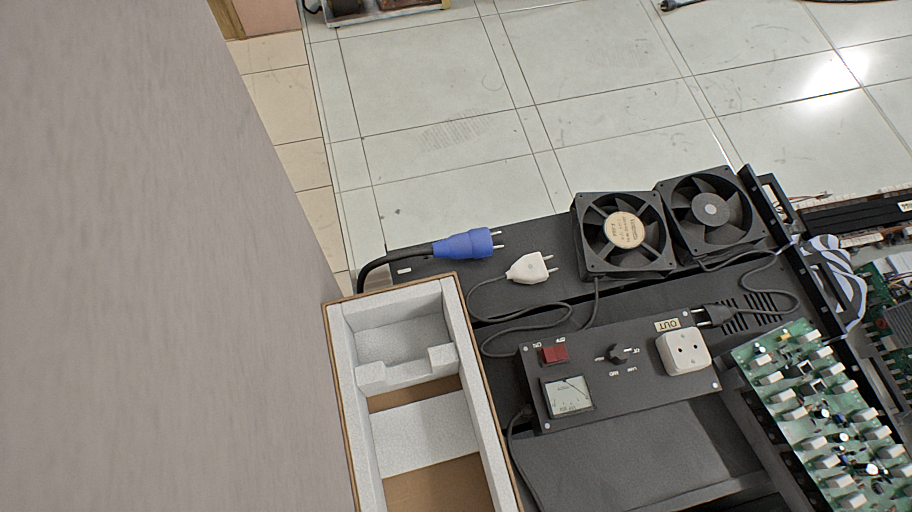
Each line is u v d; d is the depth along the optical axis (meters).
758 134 1.491
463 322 0.604
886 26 1.696
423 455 0.614
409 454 0.614
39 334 0.122
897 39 1.674
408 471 0.614
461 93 1.502
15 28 0.139
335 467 0.468
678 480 0.653
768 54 1.621
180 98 0.264
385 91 1.492
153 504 0.154
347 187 1.357
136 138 0.200
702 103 1.528
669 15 1.671
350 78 1.505
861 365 0.698
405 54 1.552
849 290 1.048
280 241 0.448
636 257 0.746
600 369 0.636
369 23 1.597
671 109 1.513
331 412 0.514
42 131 0.141
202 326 0.225
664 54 1.601
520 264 0.734
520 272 0.730
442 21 1.614
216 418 0.217
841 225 1.242
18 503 0.104
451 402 0.639
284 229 0.481
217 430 0.215
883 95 1.573
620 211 0.758
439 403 0.638
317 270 0.651
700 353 0.624
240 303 0.288
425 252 0.729
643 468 0.656
